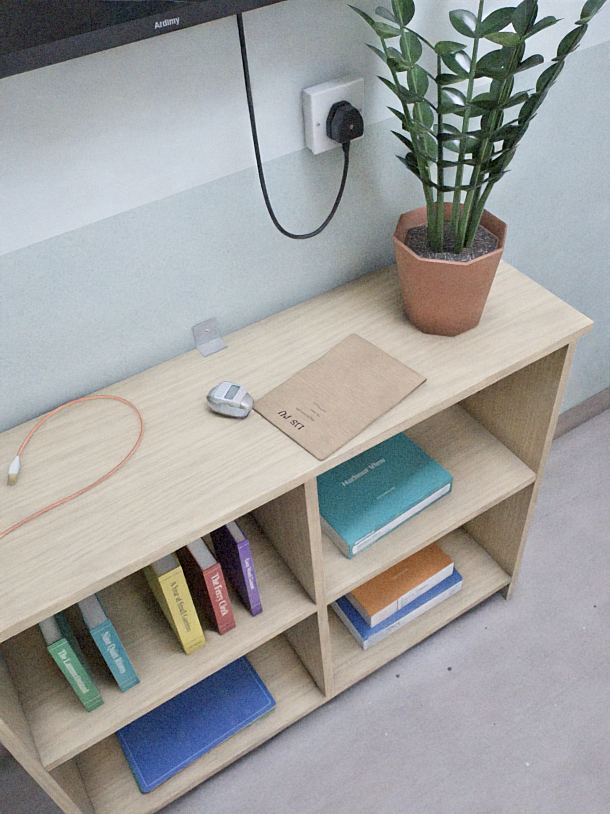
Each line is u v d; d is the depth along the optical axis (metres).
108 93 0.879
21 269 0.951
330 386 1.096
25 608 0.877
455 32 1.092
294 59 0.981
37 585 0.898
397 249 1.099
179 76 0.913
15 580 0.905
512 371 1.125
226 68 0.939
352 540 1.291
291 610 1.256
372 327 1.191
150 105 0.915
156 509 0.966
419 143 1.043
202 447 1.036
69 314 1.027
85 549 0.930
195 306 1.135
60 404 1.109
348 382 1.101
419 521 1.364
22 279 0.960
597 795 1.454
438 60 0.885
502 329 1.169
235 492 0.978
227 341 1.189
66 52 0.758
